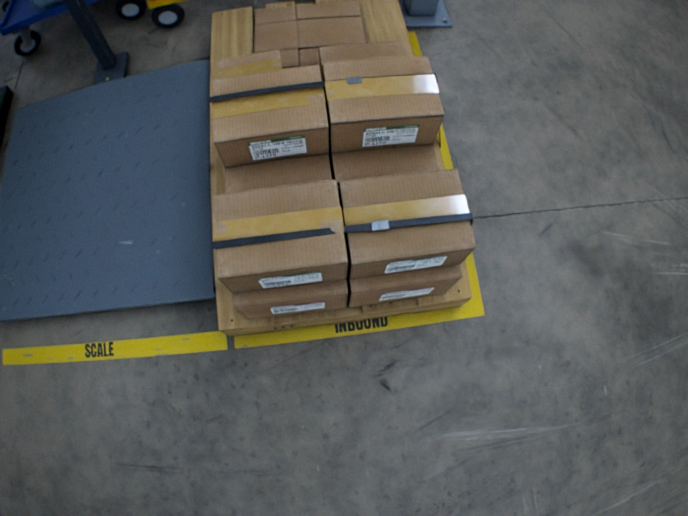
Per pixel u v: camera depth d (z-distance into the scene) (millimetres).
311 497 1104
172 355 1197
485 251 1283
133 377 1178
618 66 1494
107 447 1122
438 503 1100
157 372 1184
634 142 1399
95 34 1226
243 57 1116
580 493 1096
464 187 1333
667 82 1492
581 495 1094
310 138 954
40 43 1476
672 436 1130
